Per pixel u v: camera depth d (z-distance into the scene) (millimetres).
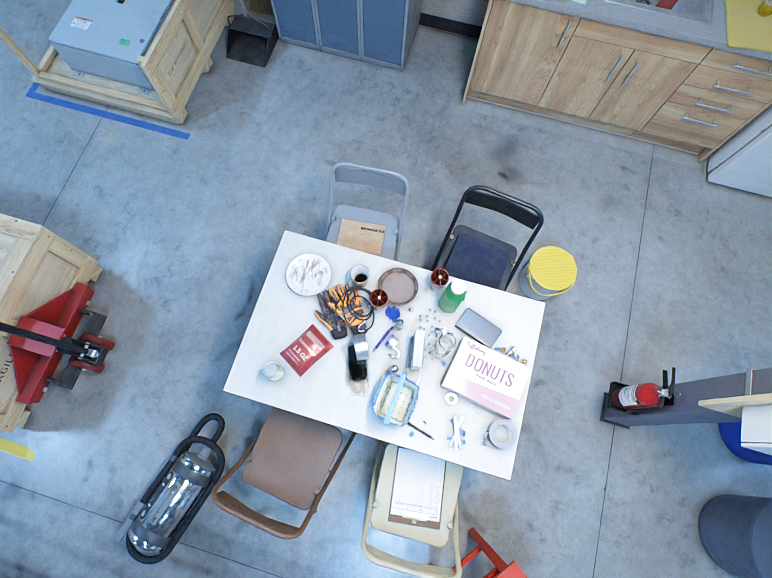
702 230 2990
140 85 3144
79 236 2963
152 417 2639
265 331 2034
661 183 3089
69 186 3067
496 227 2991
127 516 2489
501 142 3177
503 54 2785
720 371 2726
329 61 3372
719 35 2306
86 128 3199
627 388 2228
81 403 2660
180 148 3155
